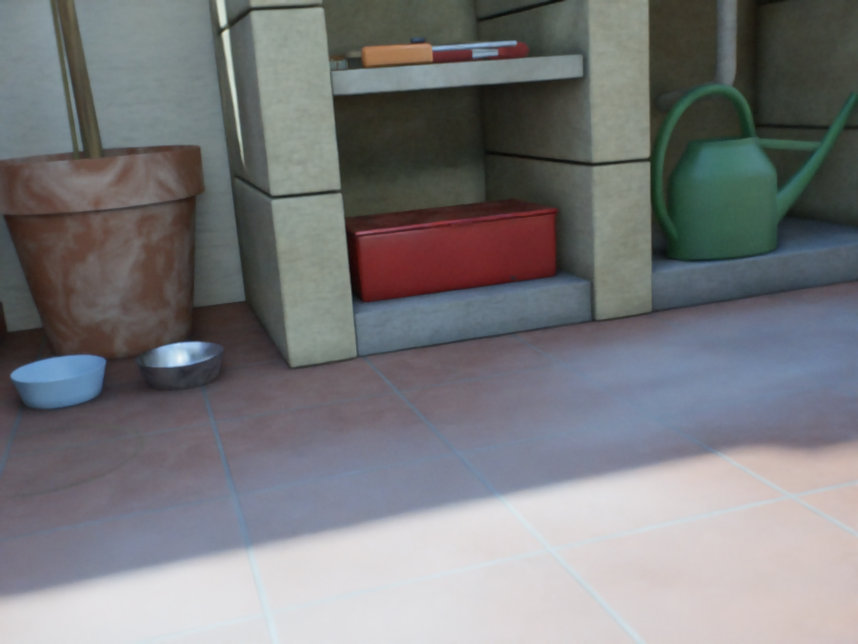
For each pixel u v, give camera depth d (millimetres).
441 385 1314
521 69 1469
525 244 1599
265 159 1383
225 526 928
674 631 701
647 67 1516
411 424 1170
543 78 1483
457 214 1613
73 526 954
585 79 1508
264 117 1355
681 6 2055
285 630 740
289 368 1450
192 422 1237
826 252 1709
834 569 771
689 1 2058
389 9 1868
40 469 1114
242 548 880
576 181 1585
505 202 1726
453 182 1983
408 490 979
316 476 1032
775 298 1659
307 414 1235
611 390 1241
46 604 807
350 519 922
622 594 755
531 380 1307
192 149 1578
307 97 1366
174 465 1094
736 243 1660
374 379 1364
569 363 1371
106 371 1509
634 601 744
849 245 1721
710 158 1644
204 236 1913
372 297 1538
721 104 2135
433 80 1430
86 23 1767
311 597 785
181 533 920
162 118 1842
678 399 1189
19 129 1771
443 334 1517
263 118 1356
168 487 1033
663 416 1135
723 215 1646
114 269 1520
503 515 907
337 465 1058
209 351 1475
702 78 2107
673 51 2071
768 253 1696
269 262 1498
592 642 695
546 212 1594
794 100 2026
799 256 1693
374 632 728
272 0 1326
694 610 726
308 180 1392
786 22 2018
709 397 1189
